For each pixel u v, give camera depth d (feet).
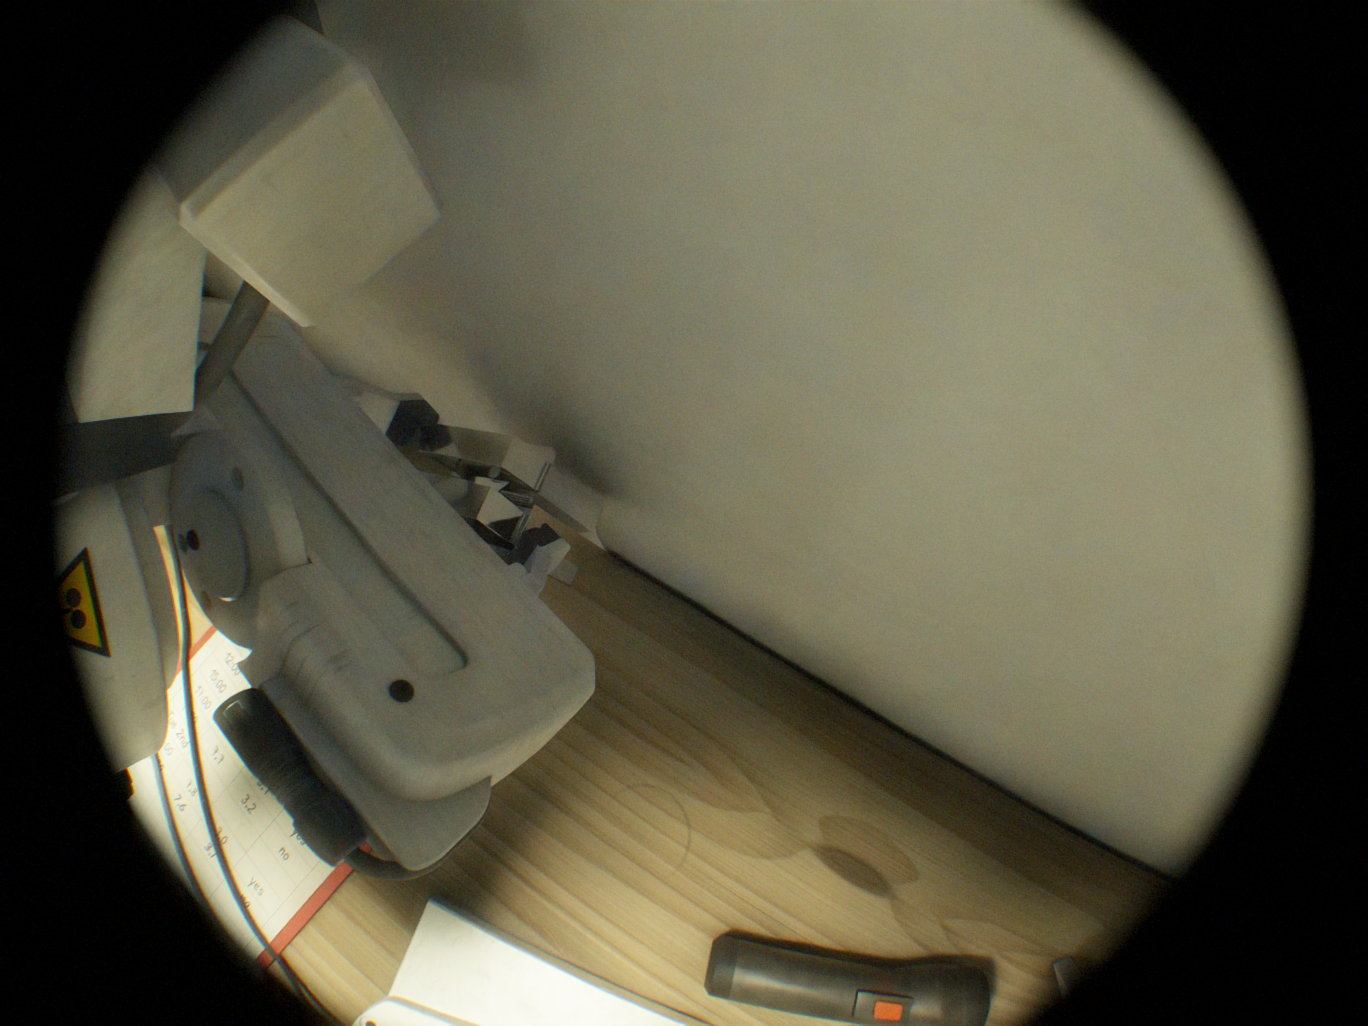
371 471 0.569
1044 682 0.573
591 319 0.486
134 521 0.323
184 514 0.474
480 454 0.721
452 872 1.104
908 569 0.540
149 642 0.293
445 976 0.983
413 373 1.042
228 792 1.153
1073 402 0.270
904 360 0.318
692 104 0.254
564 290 0.470
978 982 0.876
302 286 0.202
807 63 0.208
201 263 0.249
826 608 0.794
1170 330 0.208
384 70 0.346
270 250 0.181
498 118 0.333
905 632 0.691
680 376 0.481
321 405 0.593
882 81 0.198
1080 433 0.283
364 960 1.025
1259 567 0.268
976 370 0.293
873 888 1.064
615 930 1.053
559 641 0.556
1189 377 0.218
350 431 0.593
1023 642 0.525
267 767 0.346
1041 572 0.411
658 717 1.223
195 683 1.260
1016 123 0.183
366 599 0.461
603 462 0.820
